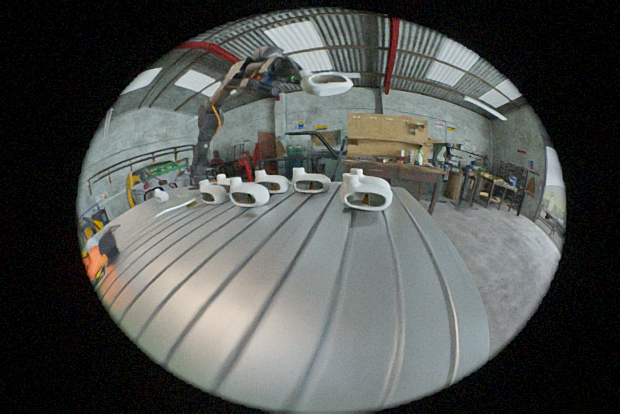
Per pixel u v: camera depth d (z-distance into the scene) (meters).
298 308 0.105
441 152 3.928
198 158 0.444
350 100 3.801
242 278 0.135
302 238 0.213
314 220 0.265
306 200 0.380
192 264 0.143
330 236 0.216
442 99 2.695
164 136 3.065
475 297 0.074
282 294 0.120
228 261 0.159
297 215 0.286
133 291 0.052
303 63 2.176
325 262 0.165
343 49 1.346
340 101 3.894
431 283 0.115
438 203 2.483
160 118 2.332
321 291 0.125
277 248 0.190
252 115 4.683
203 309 0.088
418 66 1.448
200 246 0.183
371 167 1.457
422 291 0.108
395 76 2.316
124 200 1.965
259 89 0.218
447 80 1.511
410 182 4.261
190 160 4.991
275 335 0.076
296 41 1.043
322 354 0.065
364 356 0.054
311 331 0.082
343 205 0.329
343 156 5.005
